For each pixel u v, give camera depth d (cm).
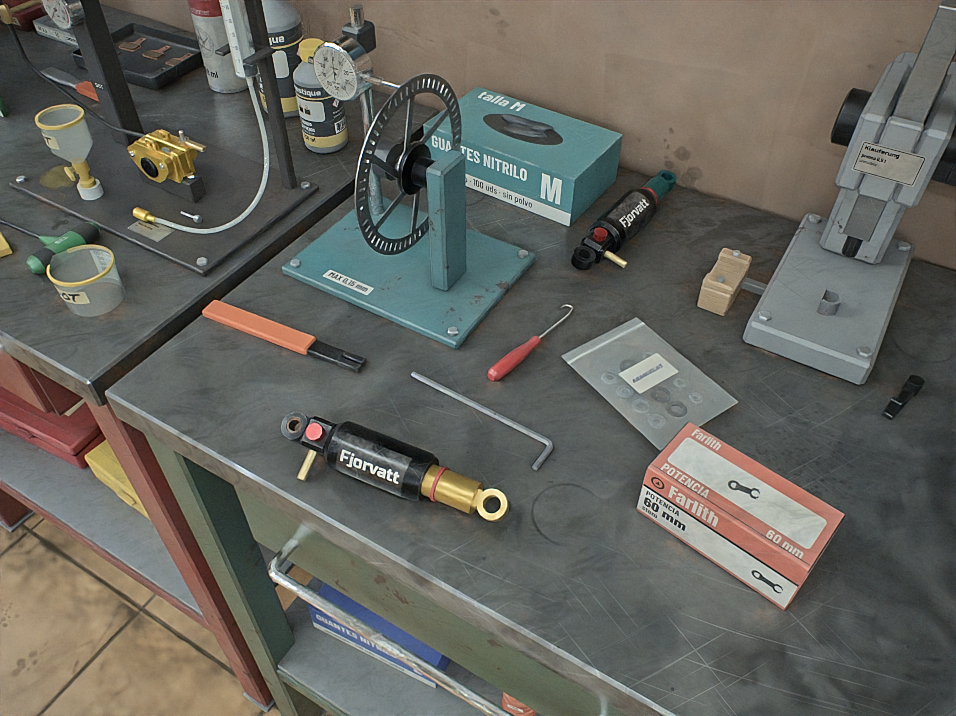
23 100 113.0
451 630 67.6
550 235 91.5
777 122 88.7
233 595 101.7
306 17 115.9
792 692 55.0
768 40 83.7
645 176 100.2
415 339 79.4
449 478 63.3
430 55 108.3
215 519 88.1
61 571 159.8
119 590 157.1
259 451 69.4
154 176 92.3
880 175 65.0
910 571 61.6
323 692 113.7
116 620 152.6
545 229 92.3
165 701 142.0
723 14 84.5
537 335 79.9
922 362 77.5
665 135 97.1
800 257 84.1
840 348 74.6
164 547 130.1
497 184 95.2
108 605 154.7
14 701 141.9
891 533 64.0
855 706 54.4
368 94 81.7
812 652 57.0
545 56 99.0
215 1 105.6
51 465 141.5
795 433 71.2
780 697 54.8
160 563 128.0
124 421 76.4
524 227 92.6
